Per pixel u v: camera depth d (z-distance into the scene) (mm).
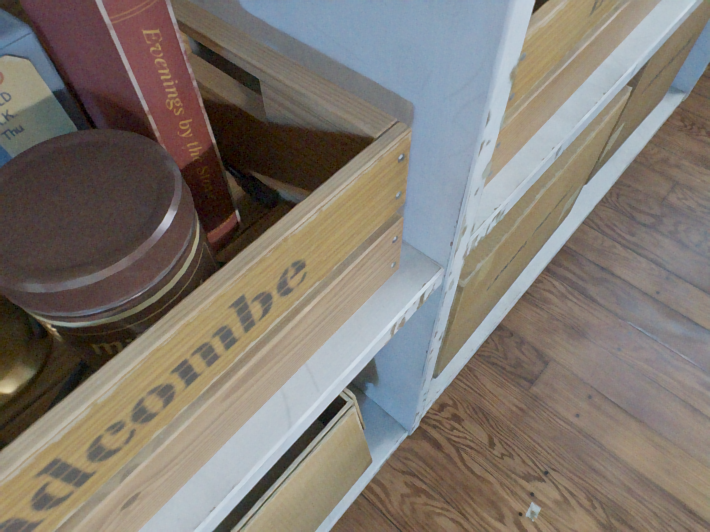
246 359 253
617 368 796
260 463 279
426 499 702
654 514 686
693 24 754
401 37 241
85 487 202
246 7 308
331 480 483
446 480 714
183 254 214
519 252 643
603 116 607
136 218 198
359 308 329
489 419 758
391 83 265
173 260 206
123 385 184
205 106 348
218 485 273
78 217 199
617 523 681
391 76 262
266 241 210
